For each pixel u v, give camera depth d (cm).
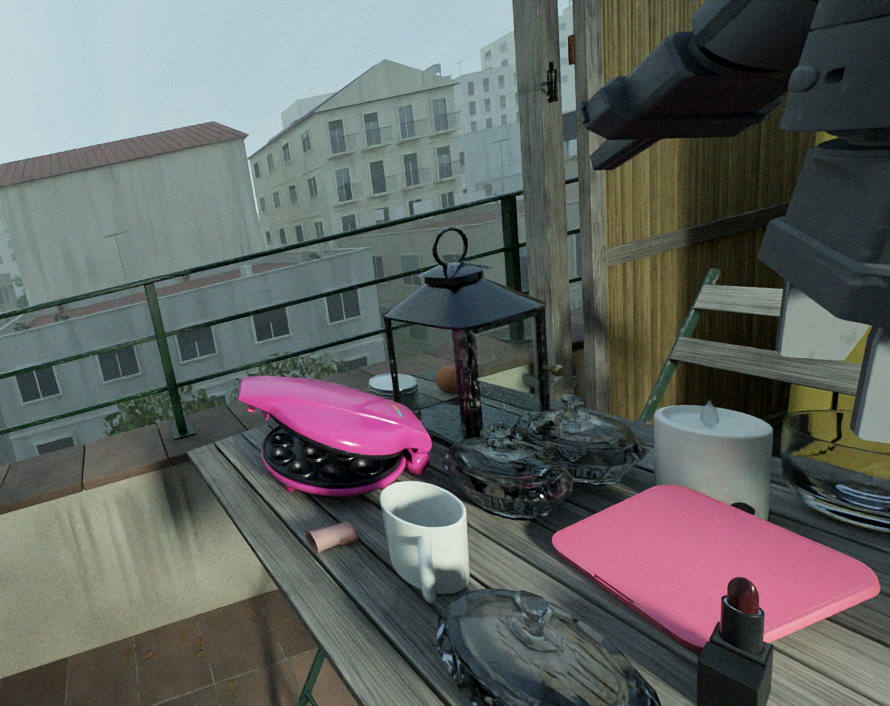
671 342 114.3
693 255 110.8
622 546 37.1
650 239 106.9
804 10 25.0
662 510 38.1
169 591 117.0
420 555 35.9
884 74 15.1
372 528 48.3
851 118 16.0
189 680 101.9
